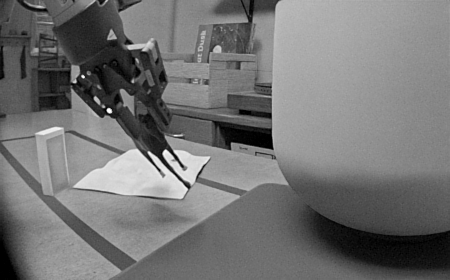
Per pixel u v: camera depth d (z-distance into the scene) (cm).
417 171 30.9
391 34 30.0
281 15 36.1
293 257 34.5
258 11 161.0
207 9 170.2
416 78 30.2
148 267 26.7
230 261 31.6
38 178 38.4
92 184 41.2
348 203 32.6
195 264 29.5
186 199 46.0
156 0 163.9
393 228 34.0
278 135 36.9
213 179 56.4
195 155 69.5
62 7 23.5
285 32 35.1
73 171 45.9
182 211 41.7
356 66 30.6
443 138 30.9
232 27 149.1
